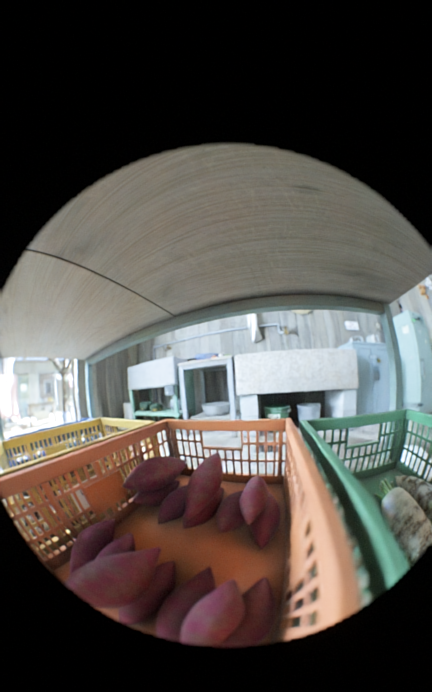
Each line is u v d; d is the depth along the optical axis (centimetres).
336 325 145.0
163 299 35.4
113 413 177.5
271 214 11.1
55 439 28.5
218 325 186.4
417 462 24.8
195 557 15.0
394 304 105.4
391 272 12.5
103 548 9.3
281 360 118.5
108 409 169.3
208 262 23.7
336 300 33.0
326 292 32.5
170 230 13.4
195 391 202.8
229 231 15.6
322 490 9.1
